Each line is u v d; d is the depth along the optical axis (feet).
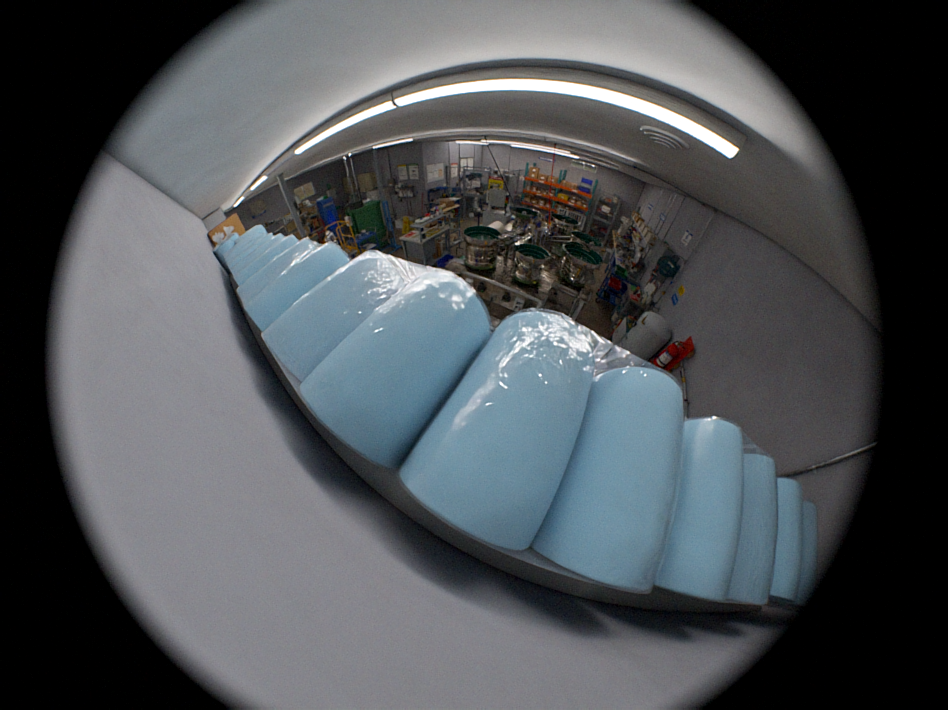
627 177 13.894
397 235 20.041
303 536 0.327
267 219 14.225
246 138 0.805
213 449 0.273
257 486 0.341
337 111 1.398
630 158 3.929
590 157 9.175
